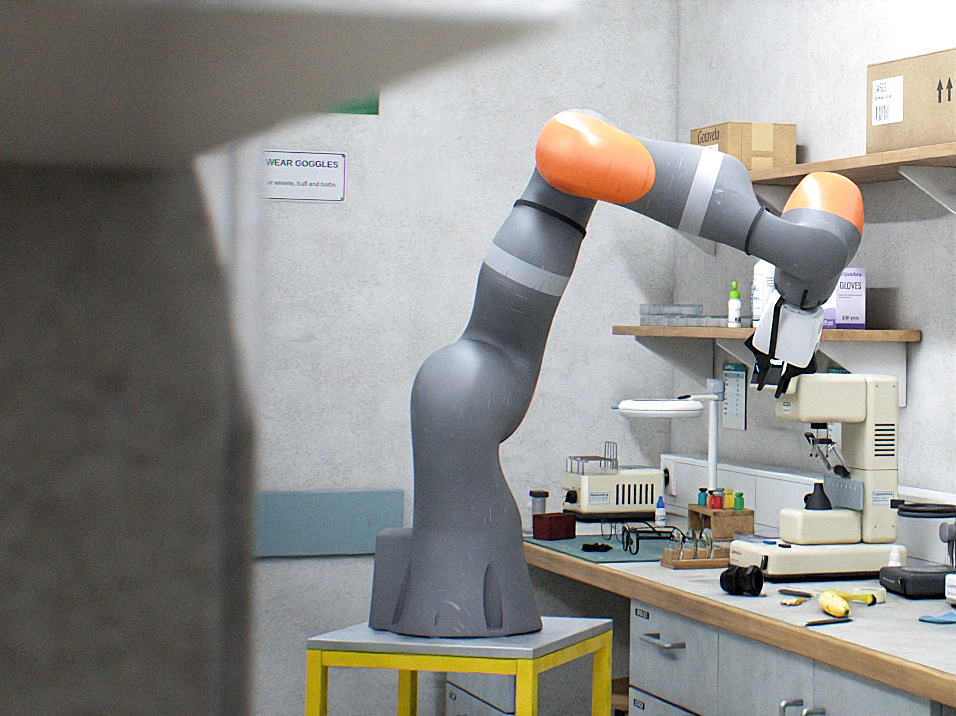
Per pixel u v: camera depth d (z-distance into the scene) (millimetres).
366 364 5685
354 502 5640
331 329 5655
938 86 4210
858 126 5019
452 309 5779
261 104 291
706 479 5478
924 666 3207
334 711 5610
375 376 5692
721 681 3932
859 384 4330
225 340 439
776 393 3903
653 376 5983
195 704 433
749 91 5593
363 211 5701
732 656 3891
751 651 3817
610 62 5980
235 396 449
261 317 453
